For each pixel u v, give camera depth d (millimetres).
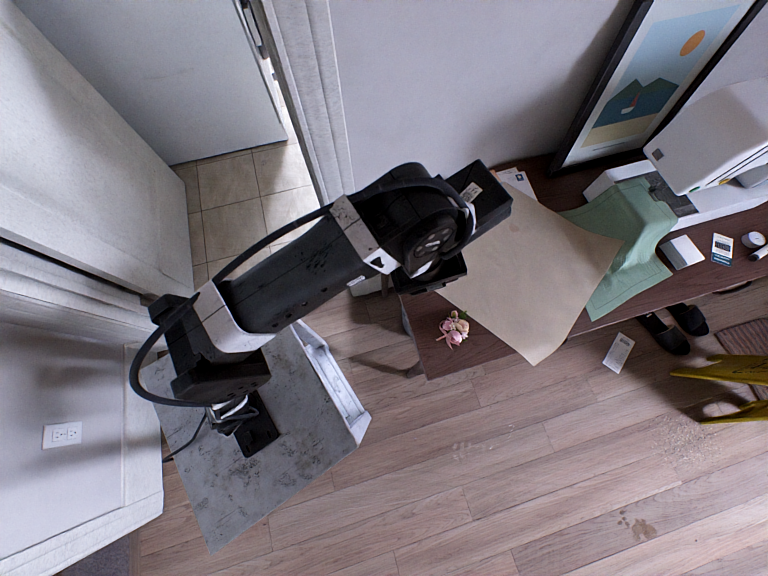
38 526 790
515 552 1133
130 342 1220
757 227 746
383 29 435
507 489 1201
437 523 1163
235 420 497
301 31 397
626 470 1223
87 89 1118
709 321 1432
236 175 1724
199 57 1288
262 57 1587
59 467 876
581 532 1153
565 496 1192
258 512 564
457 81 548
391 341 1401
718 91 499
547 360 1371
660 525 1160
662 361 1369
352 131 583
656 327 1397
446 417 1291
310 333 1021
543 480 1211
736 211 741
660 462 1232
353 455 1242
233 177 1720
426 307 678
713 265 712
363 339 1404
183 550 1135
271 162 1756
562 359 1373
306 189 1691
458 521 1165
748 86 496
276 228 1607
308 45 413
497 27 479
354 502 1187
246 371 284
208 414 465
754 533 1151
